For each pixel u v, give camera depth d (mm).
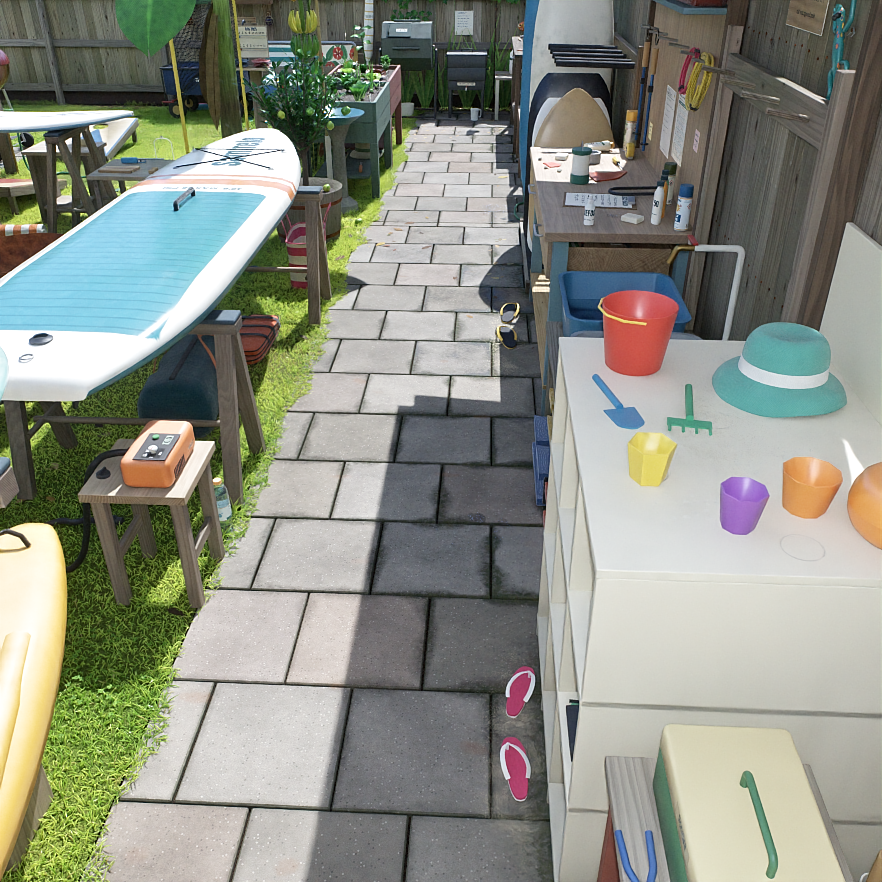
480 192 6999
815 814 1211
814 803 1226
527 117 5578
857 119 1848
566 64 4461
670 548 1397
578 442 1684
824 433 1714
